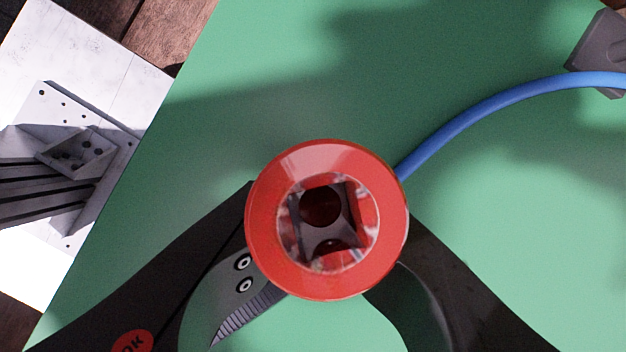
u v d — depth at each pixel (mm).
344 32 290
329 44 290
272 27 285
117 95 525
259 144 293
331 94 294
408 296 78
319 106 294
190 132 288
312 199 80
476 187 311
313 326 312
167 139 287
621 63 298
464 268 76
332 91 294
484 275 319
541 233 320
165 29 965
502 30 300
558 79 287
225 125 290
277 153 295
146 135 286
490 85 303
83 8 945
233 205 88
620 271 329
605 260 327
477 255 317
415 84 298
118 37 958
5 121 517
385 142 301
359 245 62
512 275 321
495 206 314
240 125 291
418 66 297
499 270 320
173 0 960
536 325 328
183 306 63
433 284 71
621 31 295
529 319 327
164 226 294
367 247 60
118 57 520
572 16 303
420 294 74
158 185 290
